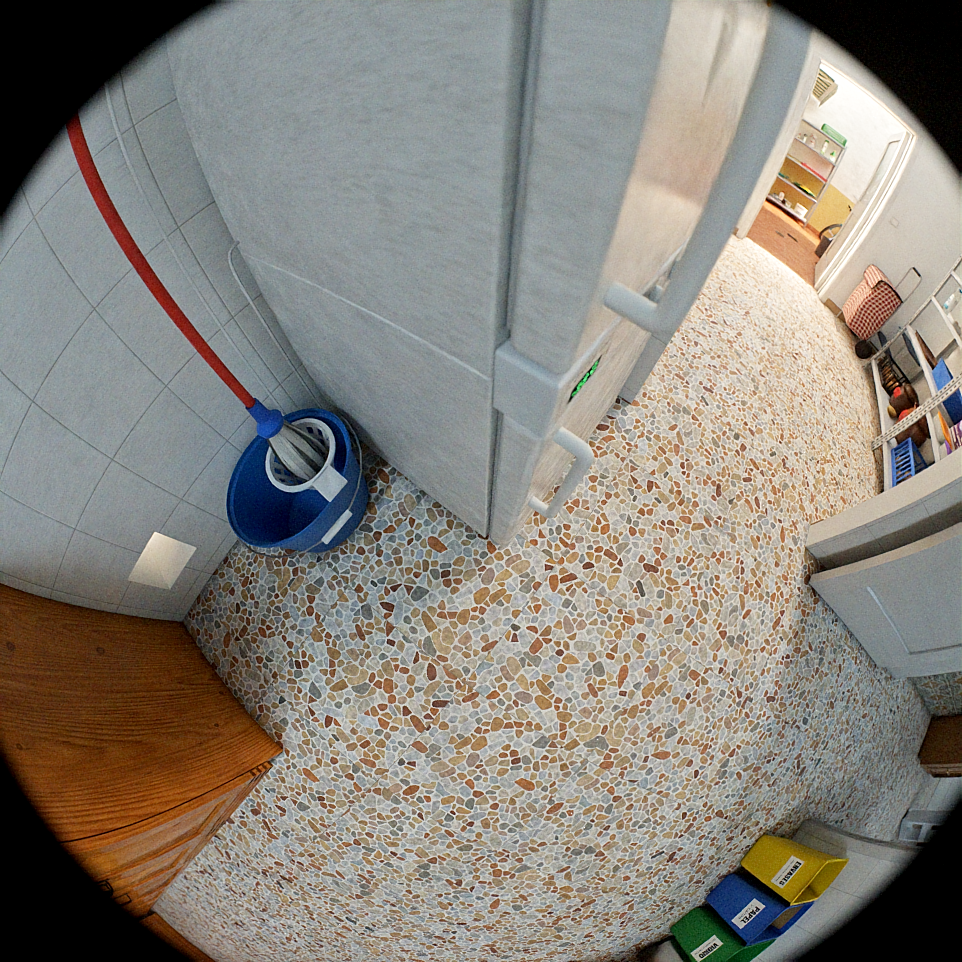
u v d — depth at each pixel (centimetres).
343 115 12.2
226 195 27.3
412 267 23.7
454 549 94.1
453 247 19.6
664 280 39.2
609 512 99.2
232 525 67.0
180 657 65.7
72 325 20.6
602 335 28.0
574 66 6.1
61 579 32.1
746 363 126.1
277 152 17.2
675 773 70.4
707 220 11.6
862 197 90.9
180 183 23.4
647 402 113.9
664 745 74.3
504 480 49.0
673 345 125.6
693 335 129.2
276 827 57.5
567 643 85.8
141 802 17.6
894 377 107.7
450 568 92.2
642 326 20.0
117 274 24.3
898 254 77.5
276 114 12.7
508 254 19.2
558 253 15.9
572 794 69.5
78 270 16.2
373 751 72.8
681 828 61.8
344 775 69.0
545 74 7.0
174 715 46.1
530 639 86.1
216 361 44.1
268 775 65.4
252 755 57.7
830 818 47.2
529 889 54.8
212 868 39.3
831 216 211.6
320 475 70.9
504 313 24.3
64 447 28.2
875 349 145.8
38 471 22.7
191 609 82.0
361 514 93.7
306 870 51.2
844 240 126.8
